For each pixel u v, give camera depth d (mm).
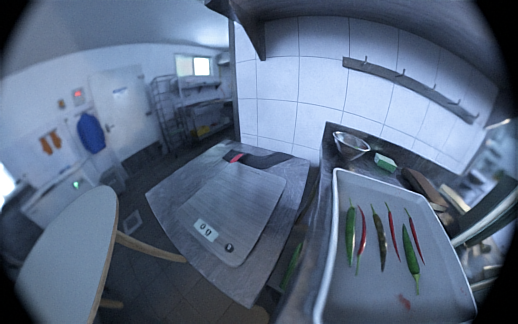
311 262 108
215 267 146
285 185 297
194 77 2198
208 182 315
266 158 441
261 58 388
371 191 185
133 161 1476
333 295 58
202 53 2047
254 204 251
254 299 99
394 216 111
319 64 296
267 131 578
